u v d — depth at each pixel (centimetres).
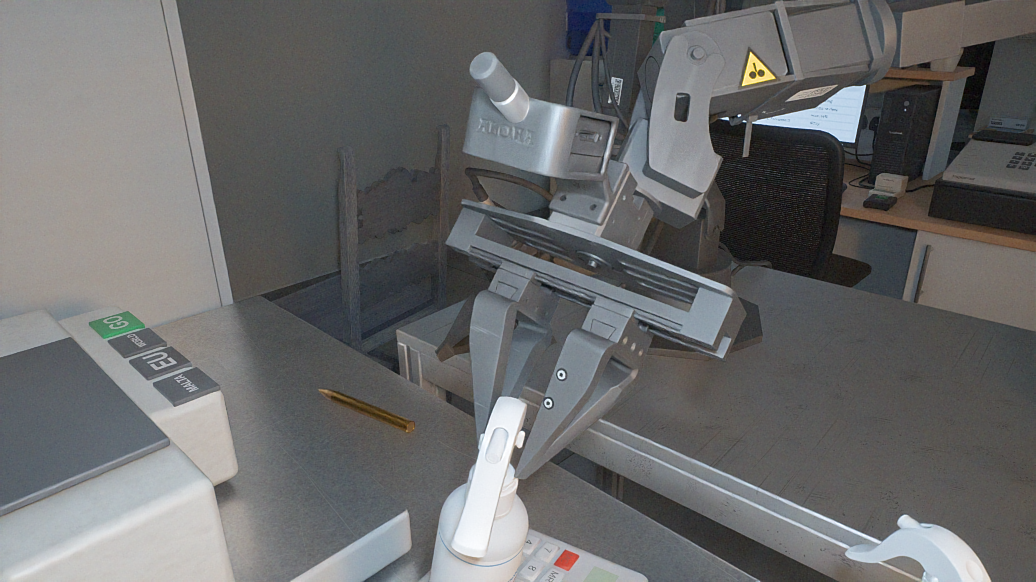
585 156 26.0
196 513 39.5
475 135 25.7
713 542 178.5
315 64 302.5
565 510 58.9
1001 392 68.3
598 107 66.9
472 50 363.4
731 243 218.9
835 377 71.3
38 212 84.4
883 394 68.1
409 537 53.4
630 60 65.8
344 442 68.3
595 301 31.4
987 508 52.9
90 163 87.0
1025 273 174.6
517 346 35.6
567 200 31.2
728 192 211.5
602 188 29.7
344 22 307.0
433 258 213.4
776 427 63.1
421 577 52.2
